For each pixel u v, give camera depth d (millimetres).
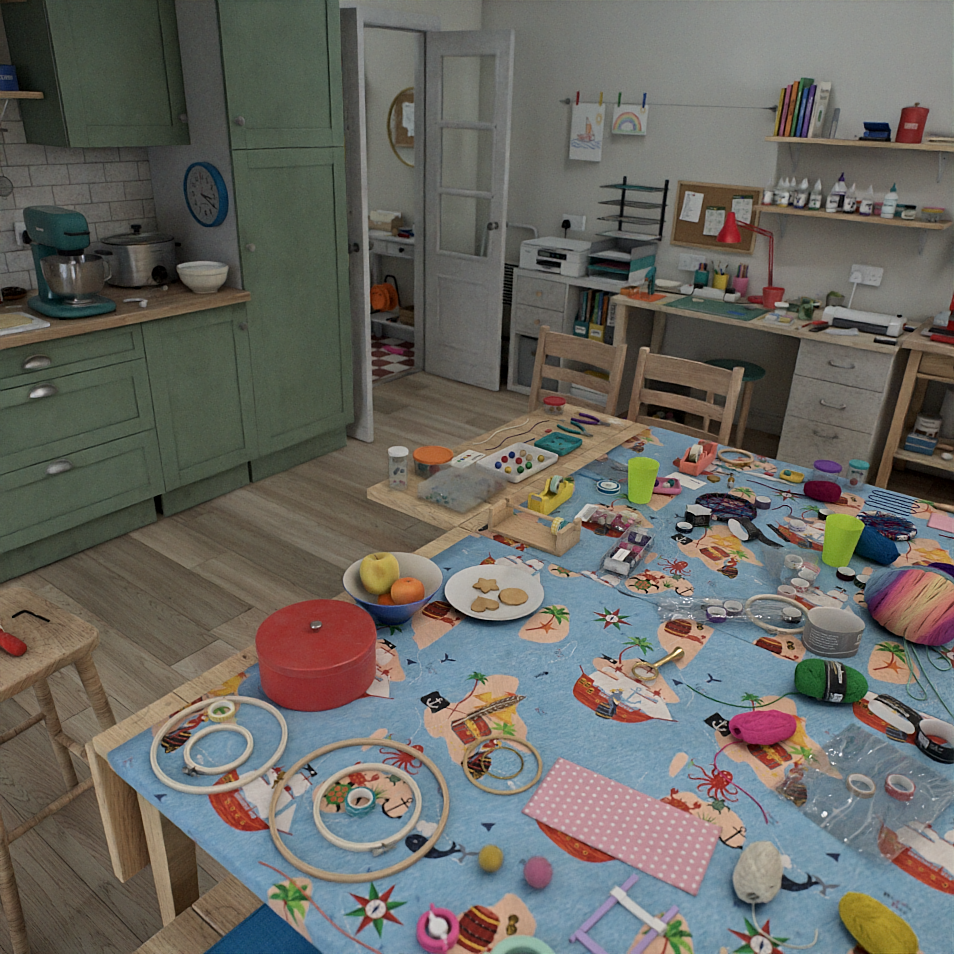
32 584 2952
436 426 4496
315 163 3454
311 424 3873
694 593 1662
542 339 3164
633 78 4401
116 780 1311
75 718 2337
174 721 1270
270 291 3467
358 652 1311
